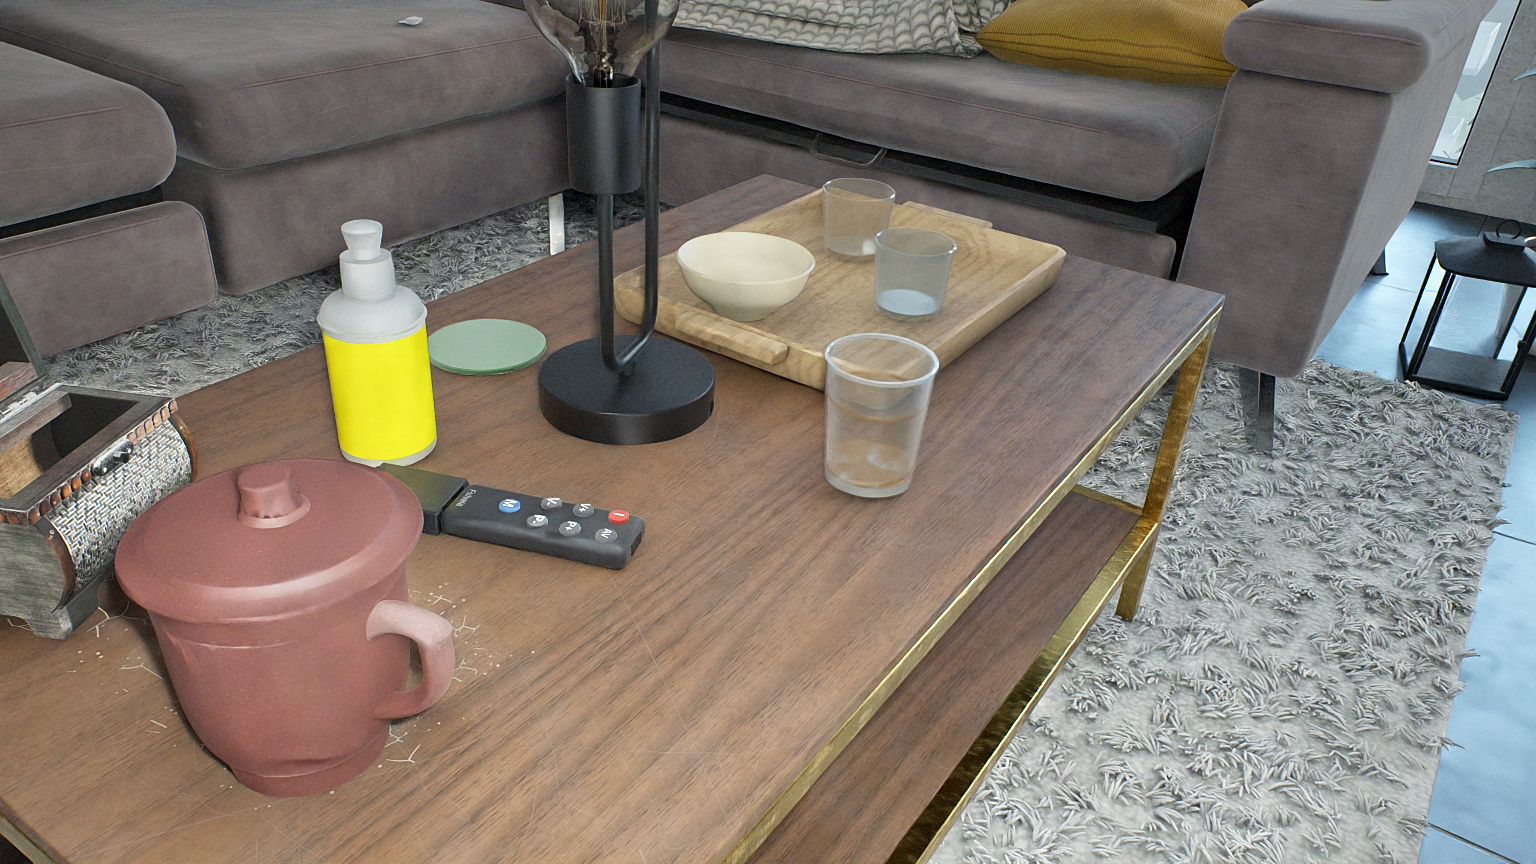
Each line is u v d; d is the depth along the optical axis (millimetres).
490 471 767
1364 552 1457
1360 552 1454
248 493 467
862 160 1837
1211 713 1182
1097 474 1592
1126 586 1289
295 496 480
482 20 1916
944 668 1011
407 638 522
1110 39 1763
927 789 888
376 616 479
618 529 688
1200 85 1768
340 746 502
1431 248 2525
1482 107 2648
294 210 1661
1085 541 1196
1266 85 1467
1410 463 1658
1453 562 1445
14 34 1713
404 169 1798
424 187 1842
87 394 659
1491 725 1214
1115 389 928
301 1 1918
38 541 570
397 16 1871
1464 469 1666
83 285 1433
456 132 1867
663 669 608
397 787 530
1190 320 1061
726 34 1962
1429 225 2664
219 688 468
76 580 591
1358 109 1418
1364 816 1083
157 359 1709
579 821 519
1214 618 1327
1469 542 1486
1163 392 1816
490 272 2086
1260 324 1581
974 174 1757
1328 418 1780
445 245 2186
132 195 1534
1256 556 1442
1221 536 1462
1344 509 1552
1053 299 1086
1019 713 968
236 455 766
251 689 467
